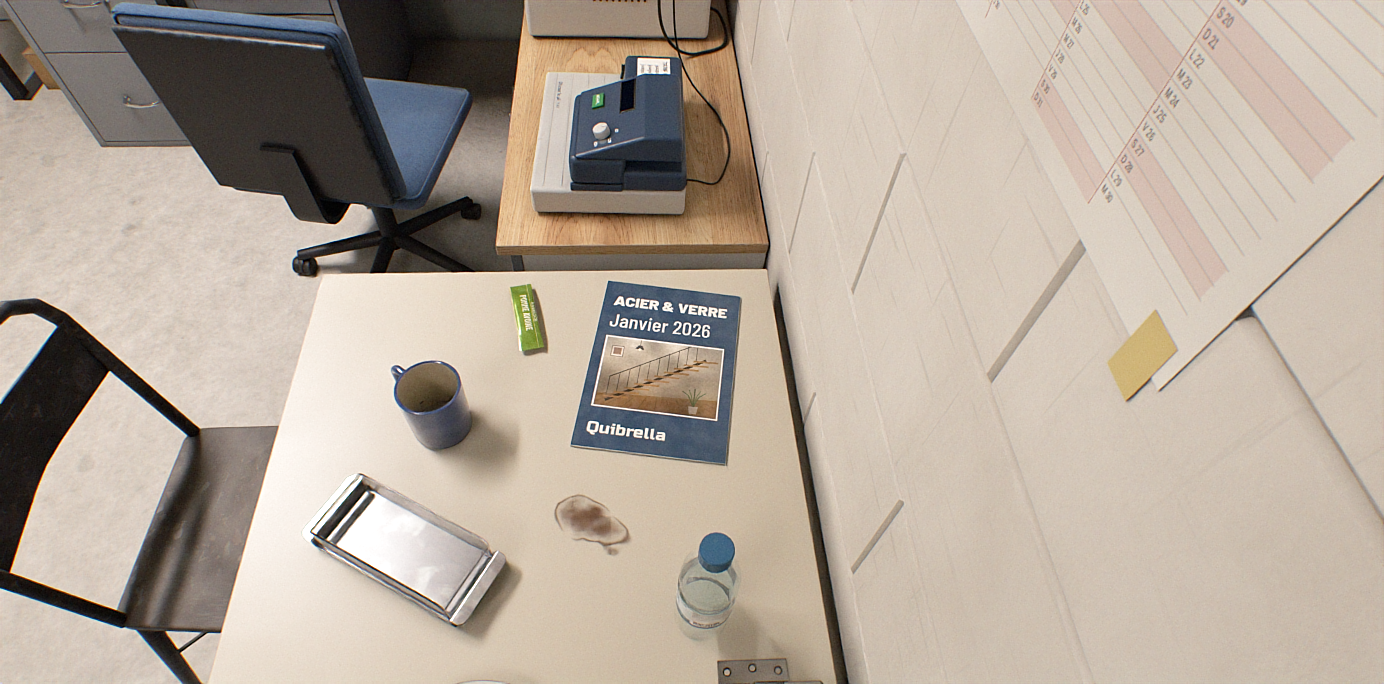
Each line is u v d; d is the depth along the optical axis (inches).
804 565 35.73
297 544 34.80
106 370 43.93
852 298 32.33
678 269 51.04
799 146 40.92
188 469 48.78
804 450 41.29
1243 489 11.69
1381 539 9.54
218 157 59.39
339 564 34.38
